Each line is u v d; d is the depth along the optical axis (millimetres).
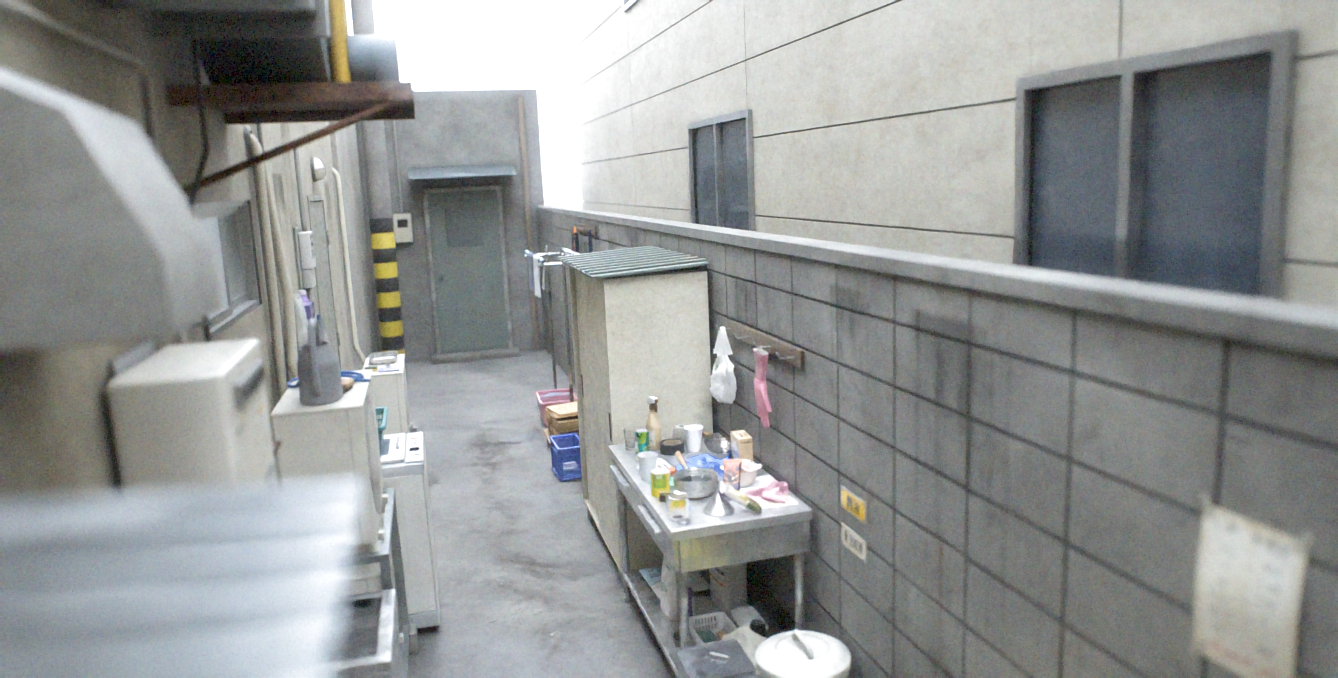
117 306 1310
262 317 3673
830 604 3397
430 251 10737
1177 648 1754
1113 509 1897
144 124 2284
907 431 2723
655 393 4472
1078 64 2651
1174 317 1683
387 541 3341
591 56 9769
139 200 1352
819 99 4381
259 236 3761
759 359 3695
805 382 3449
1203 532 1666
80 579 637
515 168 10901
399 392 6816
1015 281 2140
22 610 575
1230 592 1604
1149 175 2454
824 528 3392
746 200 5549
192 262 1481
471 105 10644
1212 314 1599
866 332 2927
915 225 3627
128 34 2210
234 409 1957
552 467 6558
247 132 3610
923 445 2639
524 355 10988
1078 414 1980
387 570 3239
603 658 3929
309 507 799
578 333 5395
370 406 3467
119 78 2115
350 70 2969
